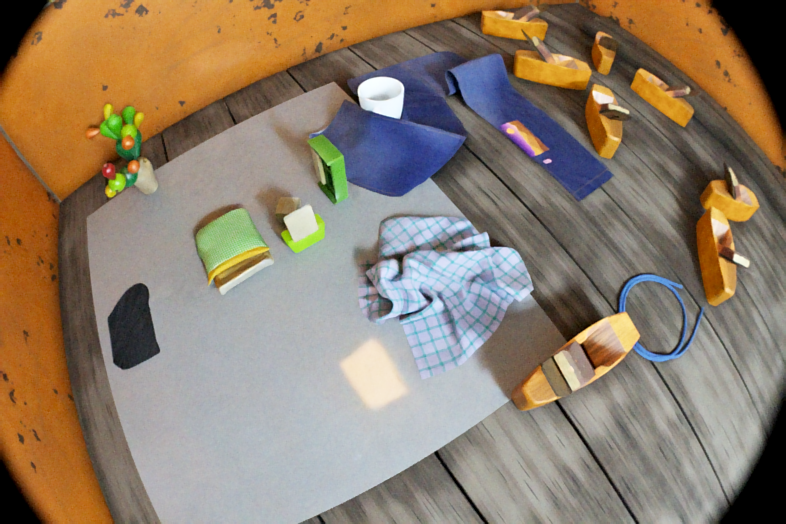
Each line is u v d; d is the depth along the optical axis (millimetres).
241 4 695
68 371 544
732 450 393
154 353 552
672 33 871
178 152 787
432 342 550
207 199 706
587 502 414
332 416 507
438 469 465
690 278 567
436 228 639
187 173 748
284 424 503
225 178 729
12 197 520
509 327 555
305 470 470
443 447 479
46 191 699
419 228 630
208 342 566
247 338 567
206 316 587
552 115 780
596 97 741
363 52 930
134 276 632
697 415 445
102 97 657
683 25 801
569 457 453
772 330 485
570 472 442
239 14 715
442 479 457
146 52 649
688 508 366
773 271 551
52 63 494
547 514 415
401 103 682
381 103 654
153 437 489
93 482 431
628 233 622
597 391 495
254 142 774
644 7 907
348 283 603
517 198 675
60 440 411
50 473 336
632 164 706
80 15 460
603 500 411
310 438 493
